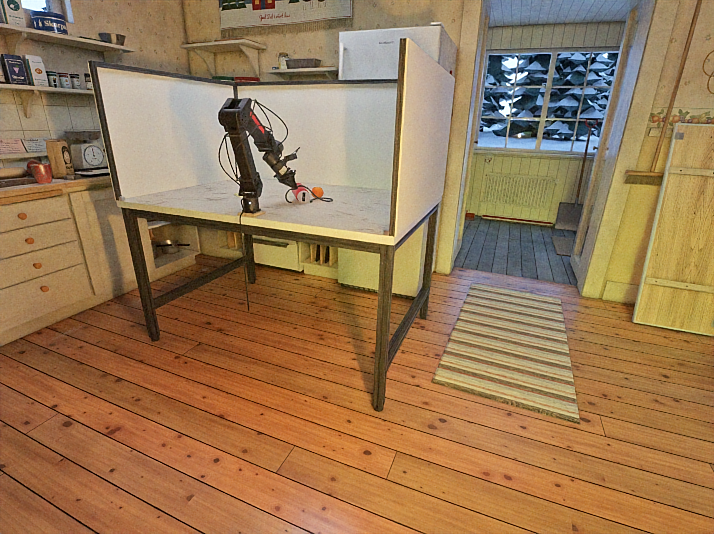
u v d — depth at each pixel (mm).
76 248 2061
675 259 2152
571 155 4312
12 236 1766
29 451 1272
